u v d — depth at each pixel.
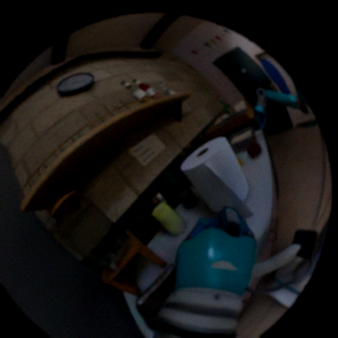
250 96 1.092
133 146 0.577
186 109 0.830
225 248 0.062
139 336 0.129
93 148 0.382
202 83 1.225
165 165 0.653
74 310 0.113
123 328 0.146
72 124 0.432
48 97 0.320
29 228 0.212
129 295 0.312
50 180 0.258
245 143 0.465
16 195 0.212
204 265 0.058
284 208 0.596
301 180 0.442
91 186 0.472
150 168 0.609
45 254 0.211
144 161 0.591
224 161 0.264
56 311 0.063
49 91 0.310
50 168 0.237
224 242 0.065
